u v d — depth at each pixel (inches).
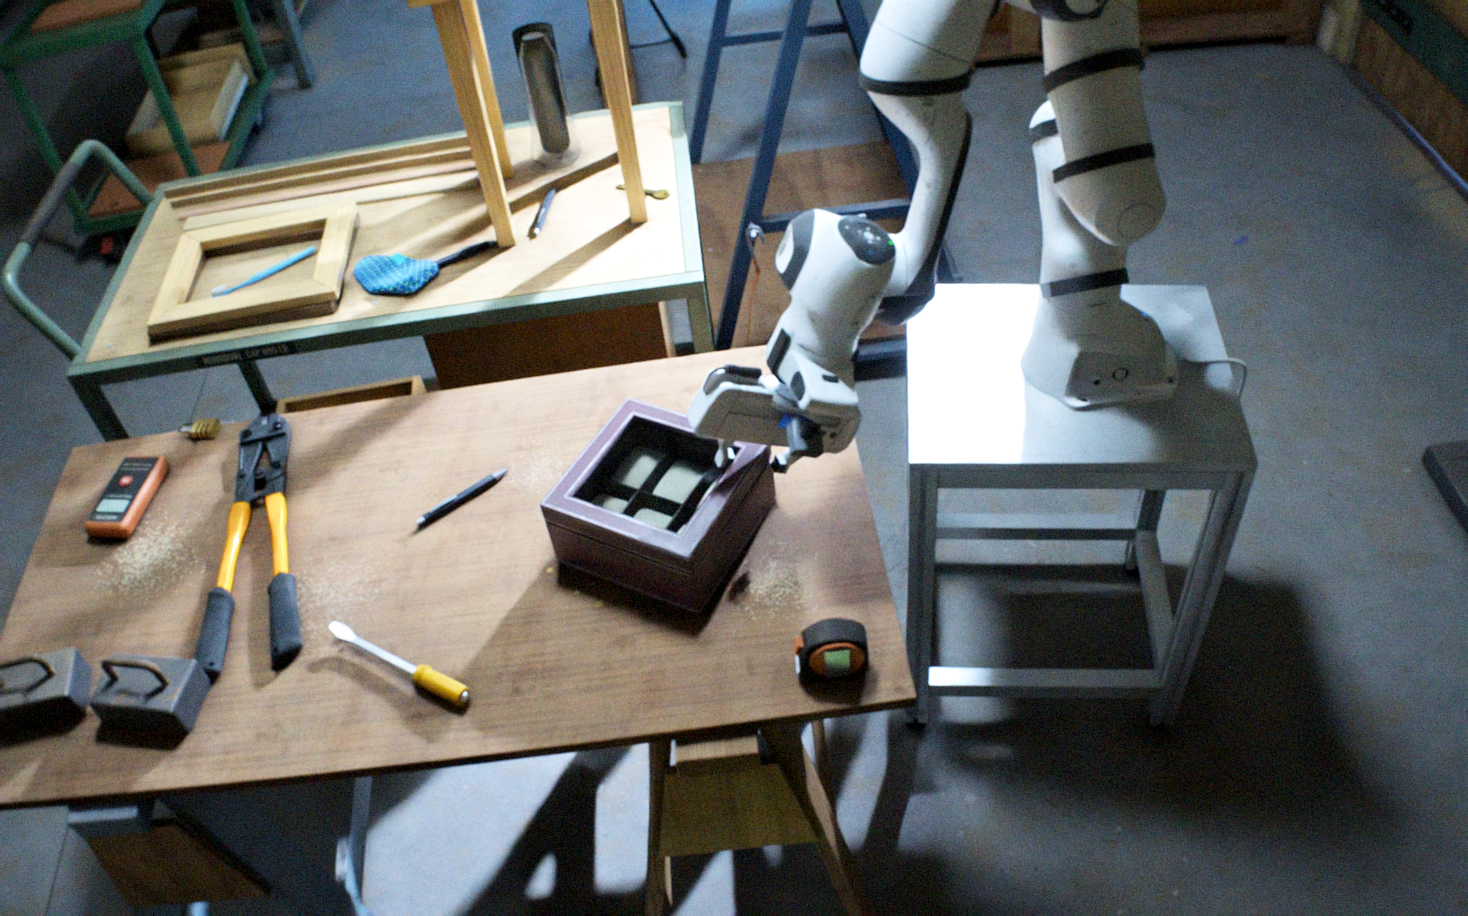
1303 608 84.77
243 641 54.35
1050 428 63.07
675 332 113.58
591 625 53.35
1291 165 125.39
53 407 115.24
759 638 52.04
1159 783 76.28
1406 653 81.04
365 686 51.99
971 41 46.28
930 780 78.21
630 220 72.48
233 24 160.30
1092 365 62.82
